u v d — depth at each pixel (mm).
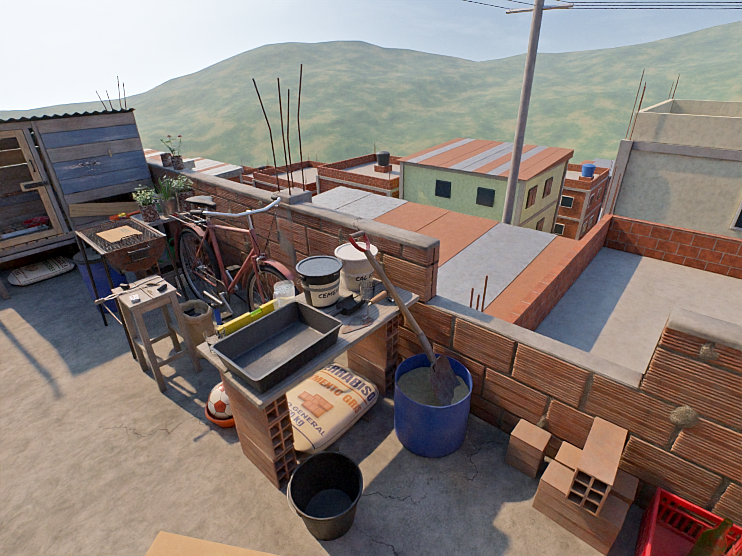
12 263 3901
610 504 1466
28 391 2336
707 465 1392
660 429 1465
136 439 2015
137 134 3720
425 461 1878
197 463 1886
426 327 2115
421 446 1859
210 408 2024
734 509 1382
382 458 1897
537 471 1804
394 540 1556
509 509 1658
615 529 1407
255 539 1567
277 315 1717
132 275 3716
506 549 1515
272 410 1600
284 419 1689
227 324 1715
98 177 3581
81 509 1680
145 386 2366
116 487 1774
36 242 3392
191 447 1968
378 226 2154
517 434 1768
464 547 1526
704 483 1423
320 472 1704
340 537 1570
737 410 1267
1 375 2466
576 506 1494
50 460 1903
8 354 2660
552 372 1692
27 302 3293
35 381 2415
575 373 1618
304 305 1755
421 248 1929
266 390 1404
